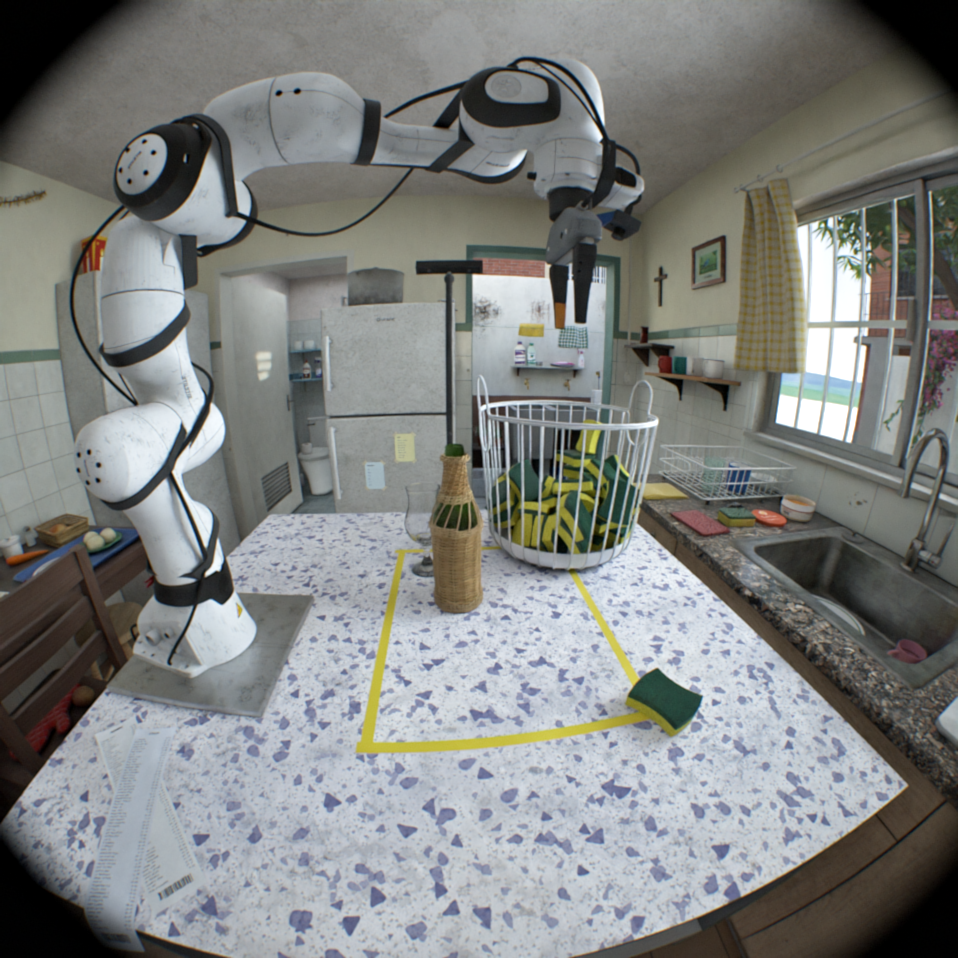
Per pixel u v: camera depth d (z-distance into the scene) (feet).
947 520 1.773
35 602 1.471
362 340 4.931
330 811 0.934
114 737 0.953
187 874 0.599
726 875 0.677
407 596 2.240
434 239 6.377
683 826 0.868
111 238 0.879
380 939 0.570
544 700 1.481
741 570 2.264
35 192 2.264
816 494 3.232
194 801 0.838
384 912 0.646
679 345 5.876
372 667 1.643
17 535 2.683
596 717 1.374
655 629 1.908
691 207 4.852
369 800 0.997
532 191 5.929
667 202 5.493
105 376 1.185
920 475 2.135
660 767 1.106
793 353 3.359
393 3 1.763
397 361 5.075
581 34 2.140
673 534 3.026
